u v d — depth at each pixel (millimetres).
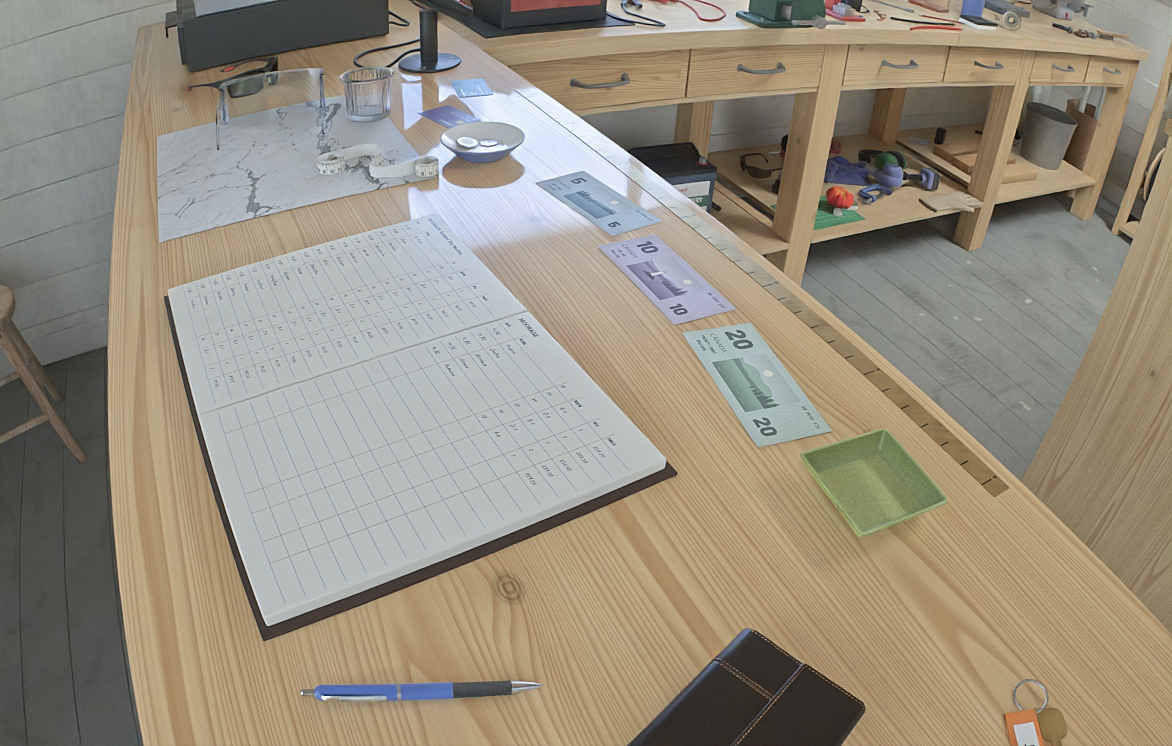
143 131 1096
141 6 1660
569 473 562
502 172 968
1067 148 3309
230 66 1313
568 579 508
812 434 623
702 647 470
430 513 527
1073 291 2681
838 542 538
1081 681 438
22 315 1953
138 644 438
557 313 737
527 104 1162
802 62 1931
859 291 2551
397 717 422
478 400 618
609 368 678
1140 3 2896
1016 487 582
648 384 664
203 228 843
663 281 787
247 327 679
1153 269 1179
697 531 544
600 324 726
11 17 1480
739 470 591
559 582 506
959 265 2747
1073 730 409
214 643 447
